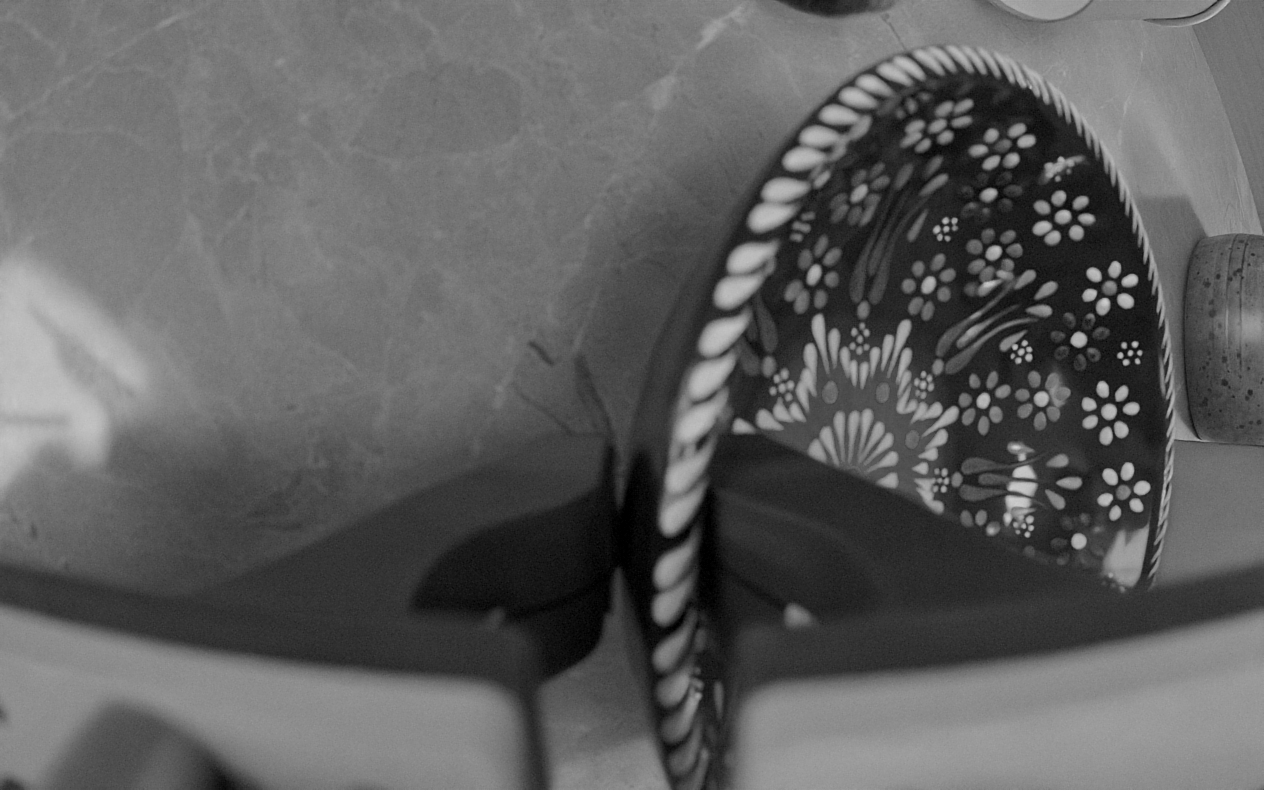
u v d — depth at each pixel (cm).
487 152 12.9
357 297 11.8
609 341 14.3
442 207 12.5
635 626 8.7
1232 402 29.4
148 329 10.0
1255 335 27.8
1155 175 29.7
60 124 9.0
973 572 6.1
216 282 10.6
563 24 13.6
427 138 12.3
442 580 6.9
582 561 8.6
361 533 7.3
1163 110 31.1
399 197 12.1
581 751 14.2
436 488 8.6
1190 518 17.5
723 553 8.5
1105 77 26.7
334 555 6.8
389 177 12.0
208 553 10.6
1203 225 34.4
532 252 13.4
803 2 15.0
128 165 9.7
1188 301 31.2
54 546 9.1
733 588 8.4
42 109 8.8
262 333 11.0
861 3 14.7
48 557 9.1
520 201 13.3
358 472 11.9
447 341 12.7
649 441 8.8
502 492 8.5
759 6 16.1
